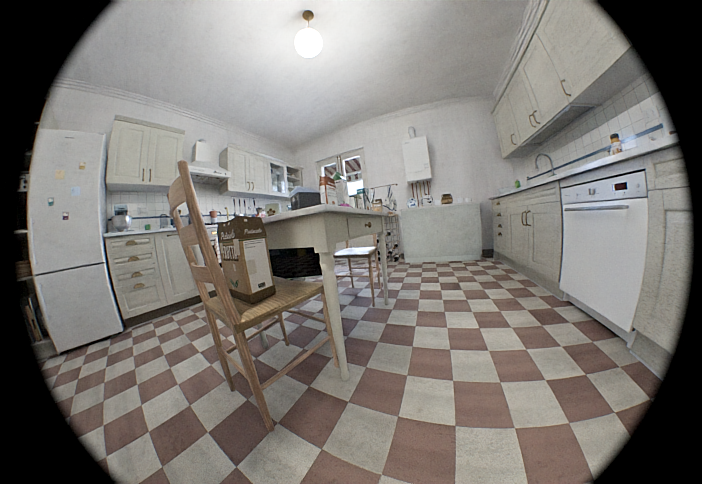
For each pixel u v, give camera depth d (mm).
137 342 692
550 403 272
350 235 737
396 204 2843
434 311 1104
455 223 2220
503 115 1470
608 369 223
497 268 1683
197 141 1680
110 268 736
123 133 832
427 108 2404
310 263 2248
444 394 477
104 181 770
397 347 806
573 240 635
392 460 286
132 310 856
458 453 261
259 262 523
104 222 788
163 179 1300
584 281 539
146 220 1305
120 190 1003
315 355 803
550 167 1188
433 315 1054
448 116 2304
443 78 1739
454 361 626
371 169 3010
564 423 188
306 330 1054
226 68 1215
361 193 1160
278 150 3371
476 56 1272
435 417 396
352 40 1214
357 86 1943
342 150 3204
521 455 181
